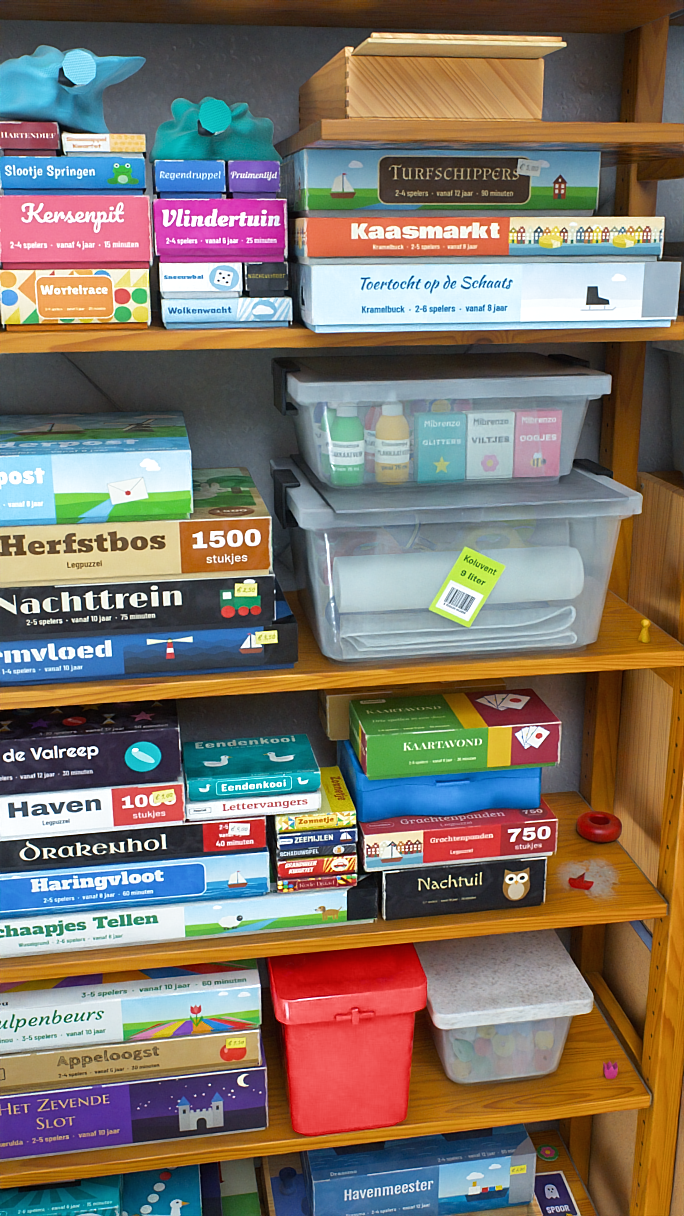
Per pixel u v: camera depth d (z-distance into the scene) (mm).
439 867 1339
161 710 1279
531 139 989
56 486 1133
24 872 1258
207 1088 1374
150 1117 1372
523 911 1369
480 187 1090
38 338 1086
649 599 1495
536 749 1315
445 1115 1430
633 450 1487
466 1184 1591
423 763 1297
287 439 1472
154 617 1188
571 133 994
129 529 1155
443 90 1008
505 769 1320
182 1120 1381
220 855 1291
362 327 1076
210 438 1456
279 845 1297
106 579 1169
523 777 1356
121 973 1371
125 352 1410
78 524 1146
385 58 993
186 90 1337
